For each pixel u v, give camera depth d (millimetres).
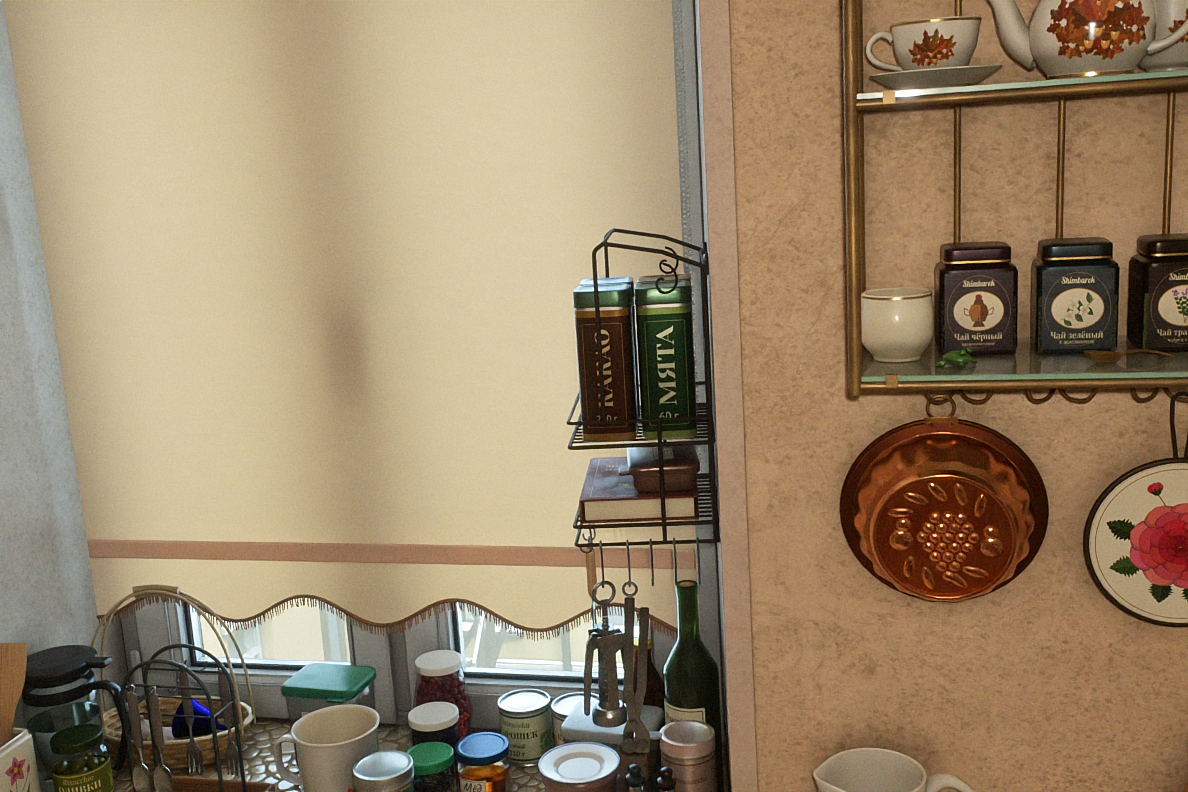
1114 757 1270
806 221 1225
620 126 1557
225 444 1781
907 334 1086
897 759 1295
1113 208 1160
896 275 1217
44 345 1827
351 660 1905
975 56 1159
